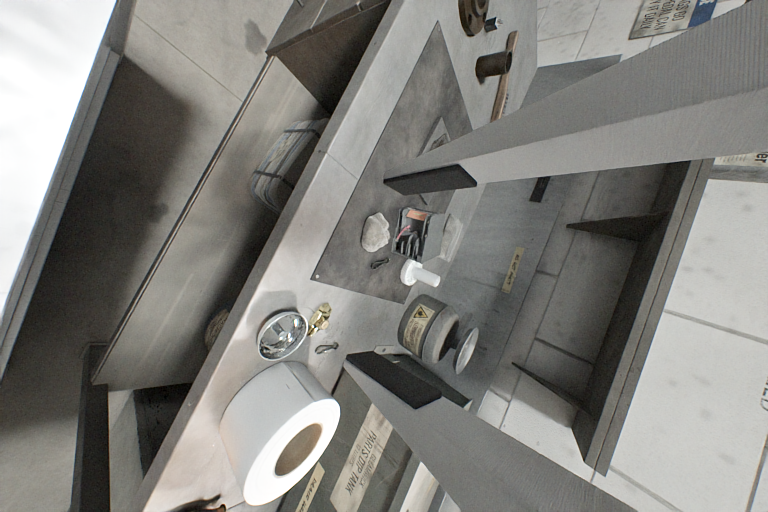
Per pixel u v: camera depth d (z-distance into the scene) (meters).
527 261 0.754
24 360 0.761
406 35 0.412
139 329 0.773
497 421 0.692
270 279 0.354
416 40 0.432
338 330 0.507
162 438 0.817
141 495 0.328
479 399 0.703
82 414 0.656
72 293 0.795
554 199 0.771
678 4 0.791
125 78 0.748
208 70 0.885
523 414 0.667
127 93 0.759
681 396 0.534
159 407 0.915
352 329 0.543
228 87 0.943
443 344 0.680
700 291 0.569
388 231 0.495
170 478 0.329
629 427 0.559
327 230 0.407
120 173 0.797
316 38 0.681
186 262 0.815
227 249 0.900
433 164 0.073
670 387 0.546
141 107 0.790
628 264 0.653
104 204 0.791
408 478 0.398
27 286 0.643
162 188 0.885
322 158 0.364
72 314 0.809
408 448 0.419
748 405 0.486
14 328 0.647
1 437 0.772
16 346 0.741
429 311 0.687
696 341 0.548
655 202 0.642
